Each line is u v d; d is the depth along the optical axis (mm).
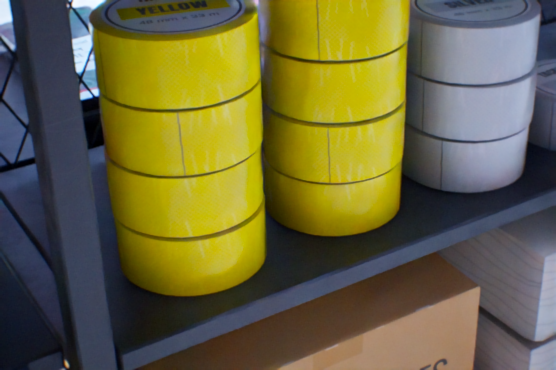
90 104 897
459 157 773
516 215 780
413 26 749
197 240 650
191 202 636
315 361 761
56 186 543
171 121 605
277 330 783
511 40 730
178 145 613
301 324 790
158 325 645
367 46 663
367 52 665
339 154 698
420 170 796
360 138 694
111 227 756
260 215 682
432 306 811
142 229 653
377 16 656
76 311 586
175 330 639
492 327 969
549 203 797
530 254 887
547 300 899
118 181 648
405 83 721
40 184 560
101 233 749
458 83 744
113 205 670
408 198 784
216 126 614
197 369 742
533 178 809
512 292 922
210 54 589
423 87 763
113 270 703
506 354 956
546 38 1093
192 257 655
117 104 615
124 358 623
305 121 694
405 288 830
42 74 511
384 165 717
